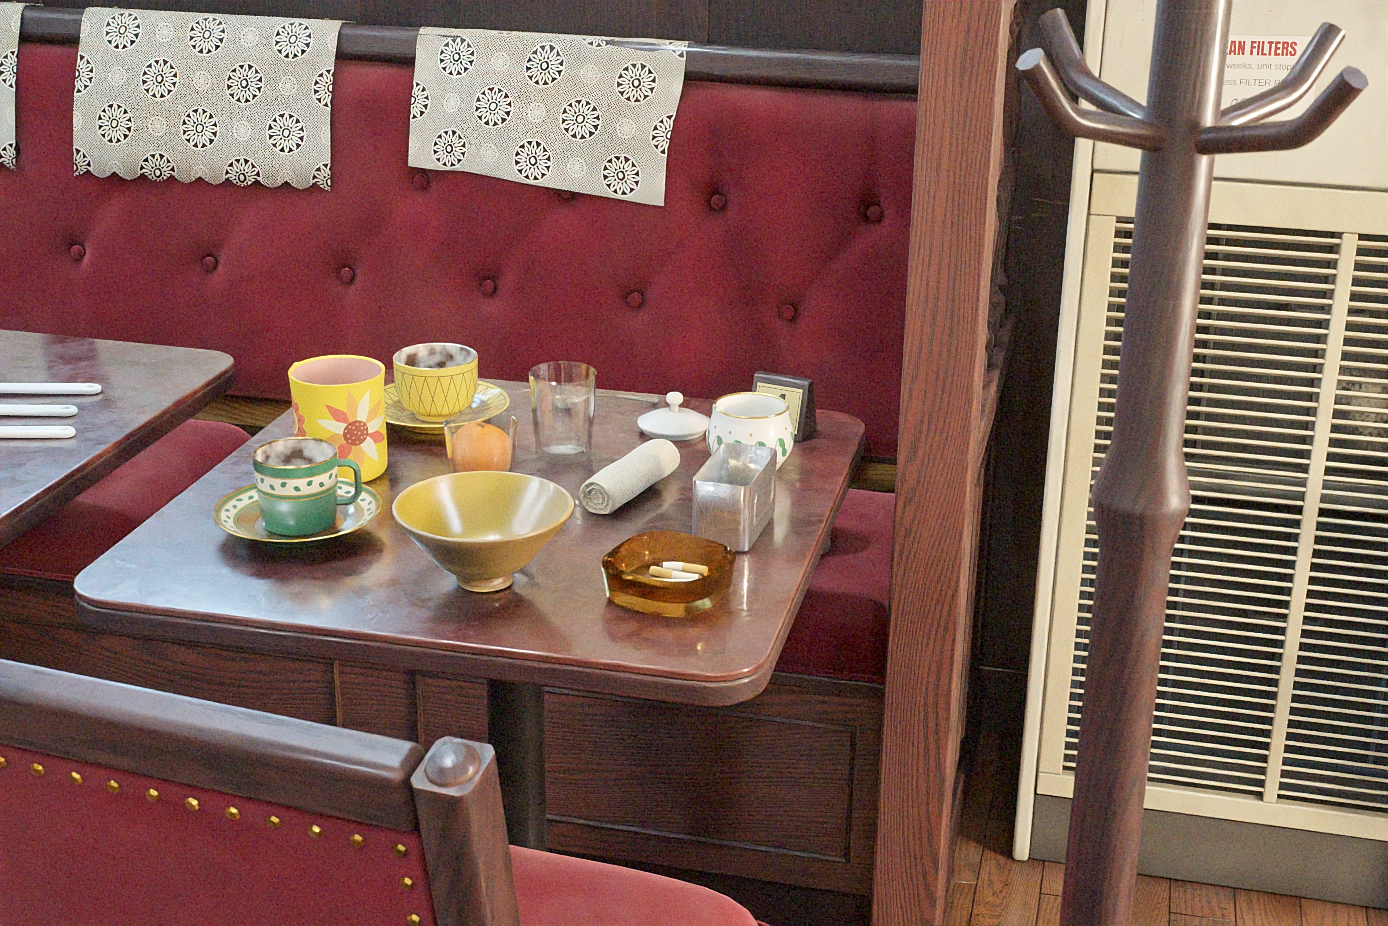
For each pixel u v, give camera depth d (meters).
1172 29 0.900
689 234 2.369
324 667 2.194
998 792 2.495
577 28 2.439
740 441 1.757
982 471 2.204
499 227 2.413
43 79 2.521
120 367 2.060
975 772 2.541
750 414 1.828
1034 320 2.429
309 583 1.561
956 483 1.790
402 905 1.037
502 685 1.794
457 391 1.875
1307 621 2.250
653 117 2.346
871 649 2.022
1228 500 2.329
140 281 2.544
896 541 1.825
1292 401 2.065
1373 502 2.166
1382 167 1.957
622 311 2.413
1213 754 2.361
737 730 2.094
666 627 1.496
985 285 1.731
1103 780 1.041
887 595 2.094
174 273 2.531
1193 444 2.233
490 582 1.548
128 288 2.551
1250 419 2.207
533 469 1.803
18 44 2.557
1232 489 2.199
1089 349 2.095
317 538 1.592
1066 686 2.243
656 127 2.346
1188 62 0.901
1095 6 1.967
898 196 2.302
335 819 1.017
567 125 2.367
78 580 1.559
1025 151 2.357
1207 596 2.295
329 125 2.439
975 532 2.169
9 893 1.156
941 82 1.663
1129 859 1.061
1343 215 1.982
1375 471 2.081
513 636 1.478
